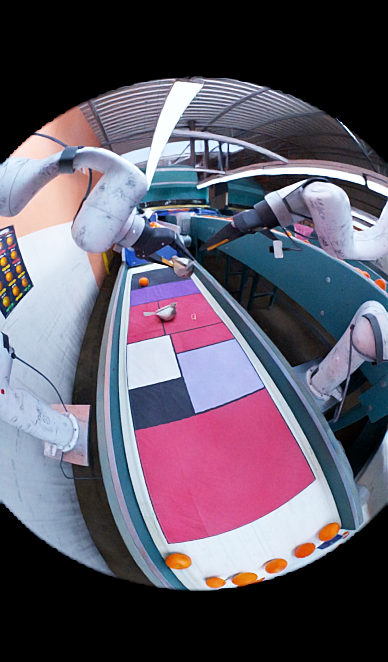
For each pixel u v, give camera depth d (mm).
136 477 235
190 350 510
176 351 507
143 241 274
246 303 2403
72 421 295
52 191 768
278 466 242
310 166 487
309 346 1721
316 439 247
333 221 118
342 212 97
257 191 3786
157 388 411
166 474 248
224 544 100
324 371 325
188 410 367
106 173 103
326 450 207
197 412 363
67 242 1488
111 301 638
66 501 372
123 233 229
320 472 196
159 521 154
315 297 428
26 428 138
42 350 957
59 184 840
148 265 1118
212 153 4789
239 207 5735
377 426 378
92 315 2265
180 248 351
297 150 2648
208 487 226
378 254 100
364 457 266
